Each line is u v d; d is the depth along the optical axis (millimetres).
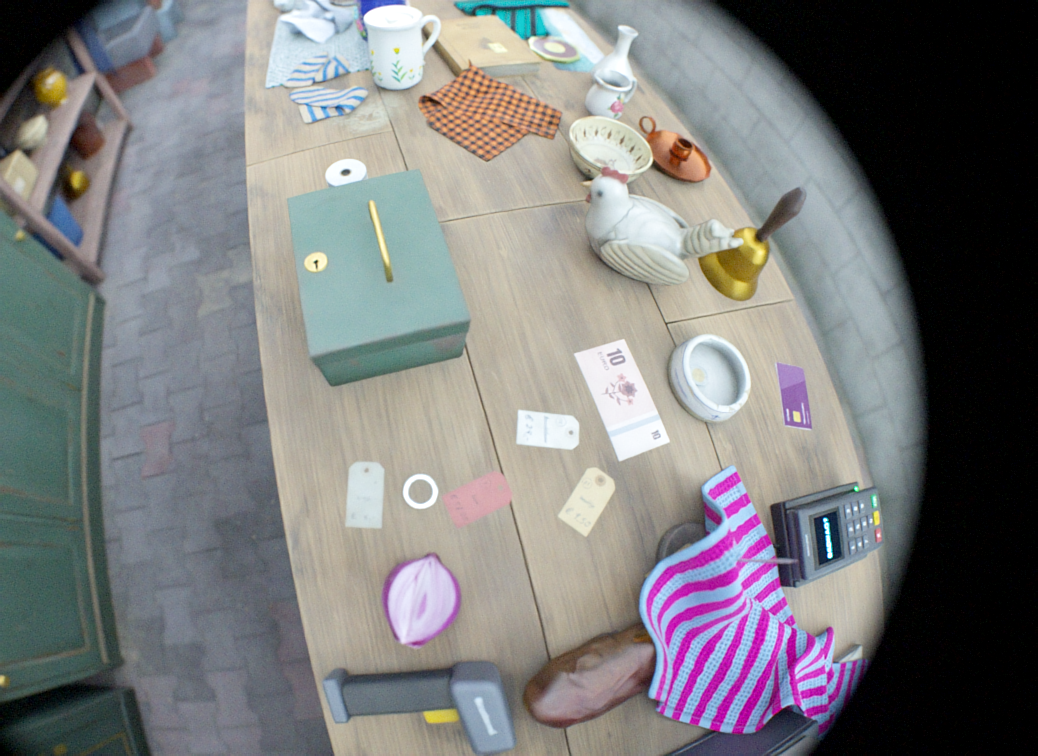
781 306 454
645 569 383
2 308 983
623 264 433
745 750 263
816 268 1337
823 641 319
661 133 527
